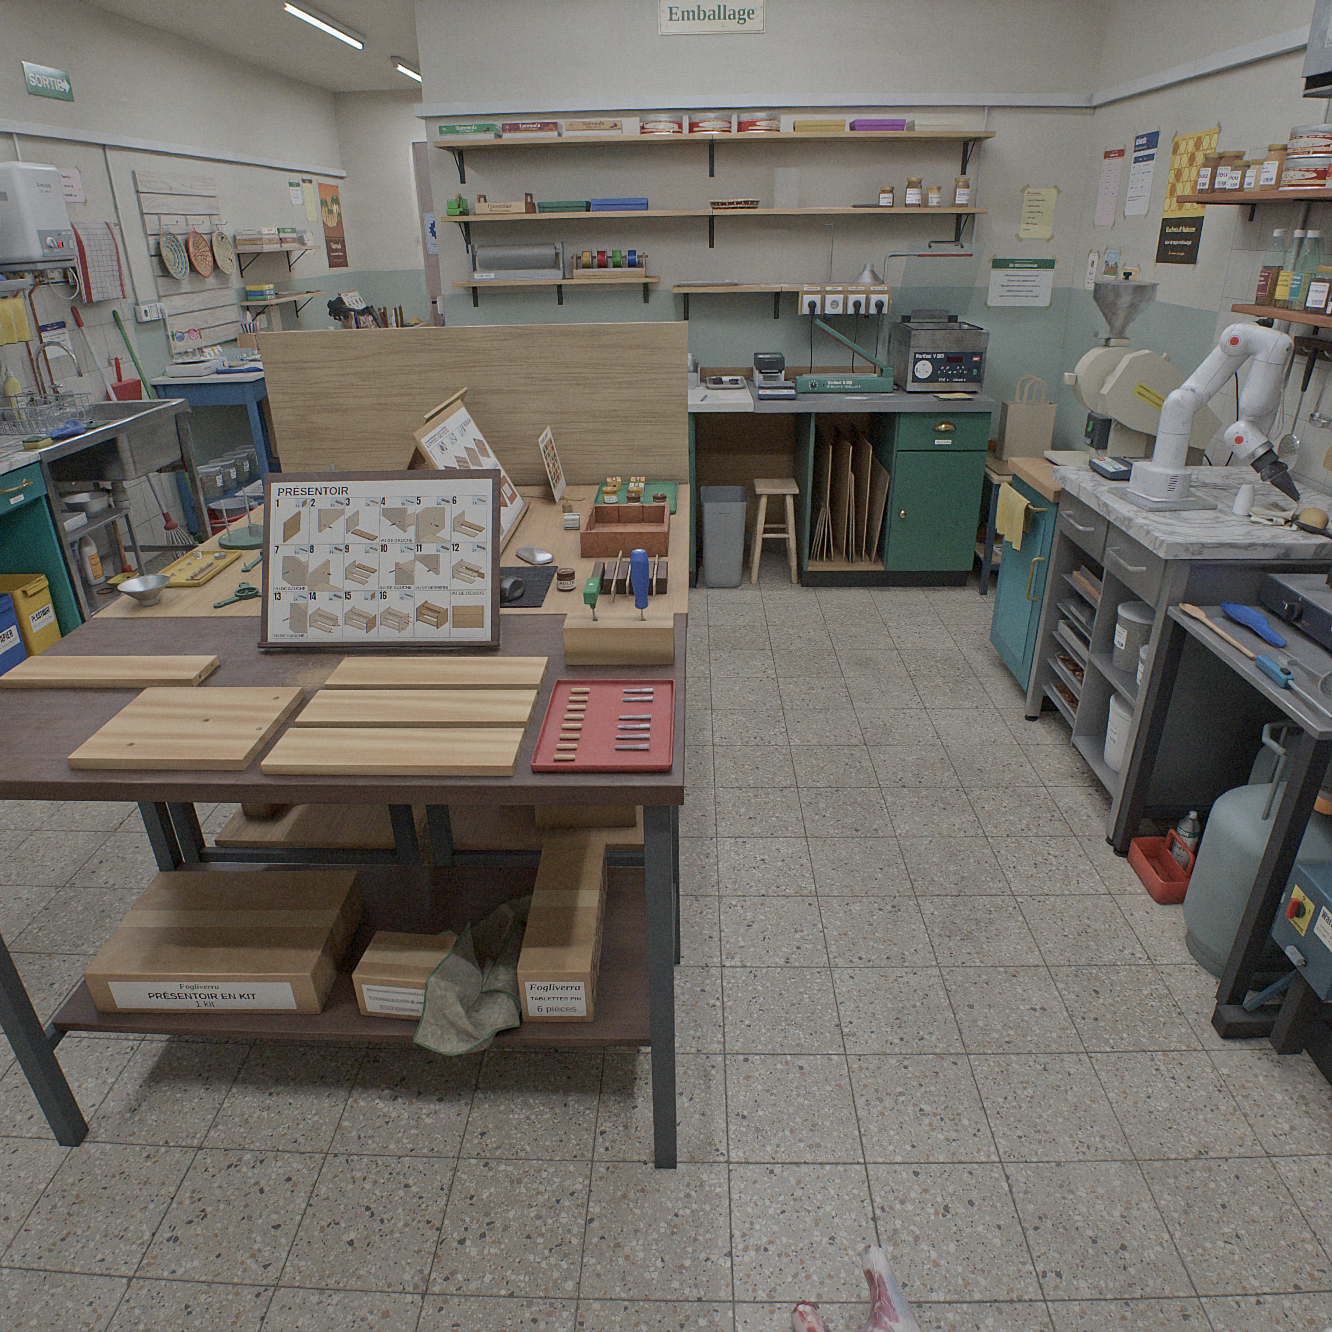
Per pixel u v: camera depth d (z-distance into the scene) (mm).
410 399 2649
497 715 1413
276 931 1729
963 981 2064
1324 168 2232
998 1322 1398
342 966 1781
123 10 4416
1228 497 2462
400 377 2623
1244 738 2375
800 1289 1456
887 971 2099
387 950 1681
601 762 1311
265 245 5787
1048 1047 1887
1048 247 4175
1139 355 2714
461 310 4373
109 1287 1457
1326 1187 1572
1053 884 2361
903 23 3810
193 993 1647
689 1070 1860
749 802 2733
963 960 2124
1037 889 2345
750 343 4403
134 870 2473
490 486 1687
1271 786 1948
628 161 4076
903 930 2221
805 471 4164
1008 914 2262
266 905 1797
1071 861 2445
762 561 4685
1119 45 3665
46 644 3409
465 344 2579
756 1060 1879
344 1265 1498
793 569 4354
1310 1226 1510
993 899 2315
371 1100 1800
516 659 1596
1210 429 2801
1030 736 3048
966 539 4147
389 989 1627
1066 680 2888
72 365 4241
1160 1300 1414
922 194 4098
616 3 3811
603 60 3905
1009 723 3131
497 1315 1425
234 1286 1463
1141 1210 1555
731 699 3328
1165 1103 1751
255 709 1444
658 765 1284
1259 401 2178
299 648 1699
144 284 4818
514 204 3949
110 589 3879
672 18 3825
